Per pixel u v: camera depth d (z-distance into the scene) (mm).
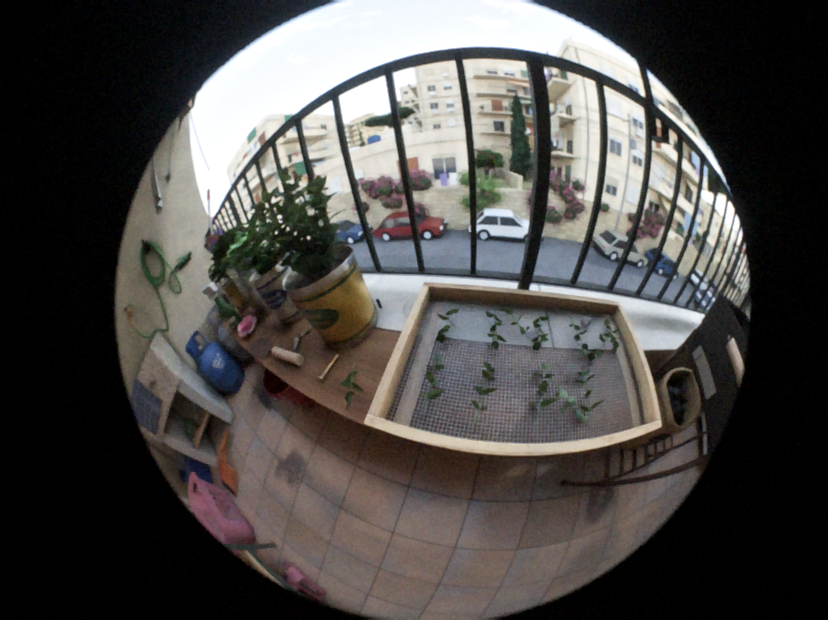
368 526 315
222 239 269
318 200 221
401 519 356
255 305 449
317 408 735
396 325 377
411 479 497
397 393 269
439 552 225
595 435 154
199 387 405
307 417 693
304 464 498
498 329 338
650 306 288
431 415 229
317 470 490
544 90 93
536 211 244
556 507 282
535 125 148
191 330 495
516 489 404
